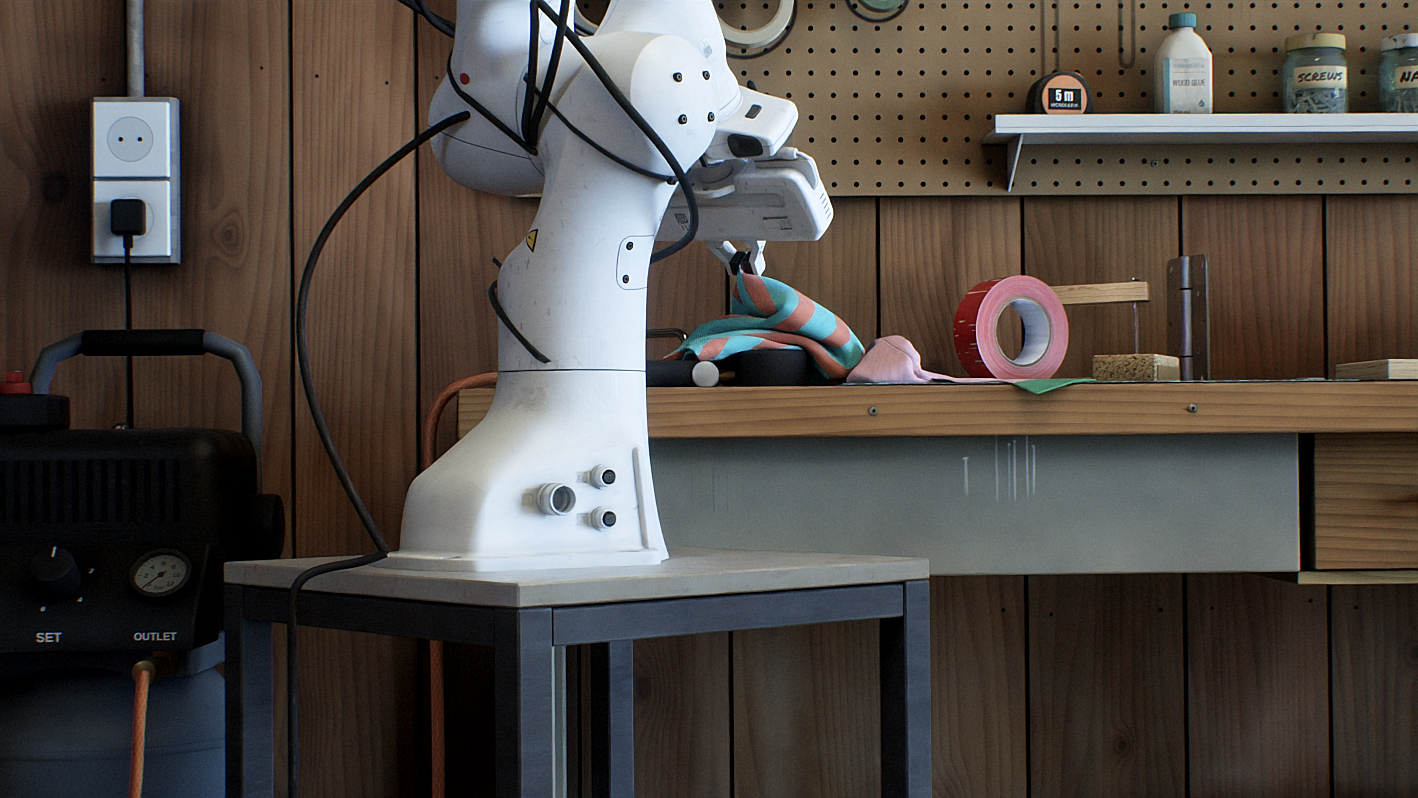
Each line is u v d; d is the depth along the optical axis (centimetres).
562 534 155.9
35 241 247.5
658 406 188.3
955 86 250.0
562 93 157.2
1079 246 253.1
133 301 248.0
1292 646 253.5
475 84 162.2
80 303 247.6
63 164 247.8
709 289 251.0
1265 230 254.1
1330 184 251.9
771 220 202.7
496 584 139.2
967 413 189.5
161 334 235.6
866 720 251.1
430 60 249.9
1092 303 232.1
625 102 153.5
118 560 207.6
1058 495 194.8
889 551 194.0
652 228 161.5
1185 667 253.4
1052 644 252.3
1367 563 195.8
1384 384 191.3
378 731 248.5
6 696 209.6
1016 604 252.1
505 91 161.2
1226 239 253.9
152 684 211.2
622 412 160.3
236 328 248.4
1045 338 221.0
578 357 158.8
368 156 249.4
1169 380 211.4
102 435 213.8
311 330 248.8
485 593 140.1
